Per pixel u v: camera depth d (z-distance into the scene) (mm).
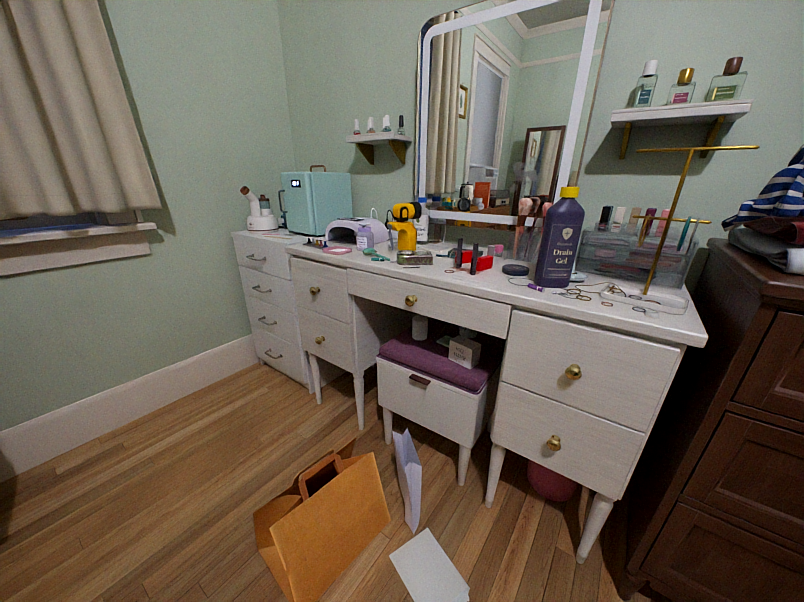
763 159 710
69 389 1143
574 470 728
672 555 646
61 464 1113
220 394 1498
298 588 727
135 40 1066
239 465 1126
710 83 723
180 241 1327
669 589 674
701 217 805
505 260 980
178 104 1209
